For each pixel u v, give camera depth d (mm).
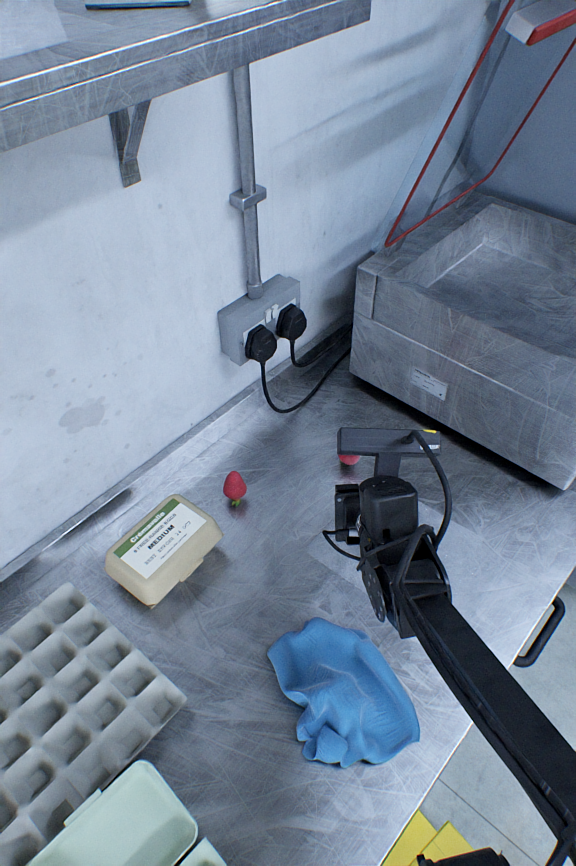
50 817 686
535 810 1448
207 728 754
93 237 706
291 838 675
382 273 986
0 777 693
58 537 887
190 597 874
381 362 1094
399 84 1006
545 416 914
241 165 807
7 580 847
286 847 669
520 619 846
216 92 737
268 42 454
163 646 825
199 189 791
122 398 874
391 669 783
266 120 821
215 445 1071
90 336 774
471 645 524
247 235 880
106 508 935
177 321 882
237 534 945
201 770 722
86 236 698
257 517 966
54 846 636
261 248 944
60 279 700
